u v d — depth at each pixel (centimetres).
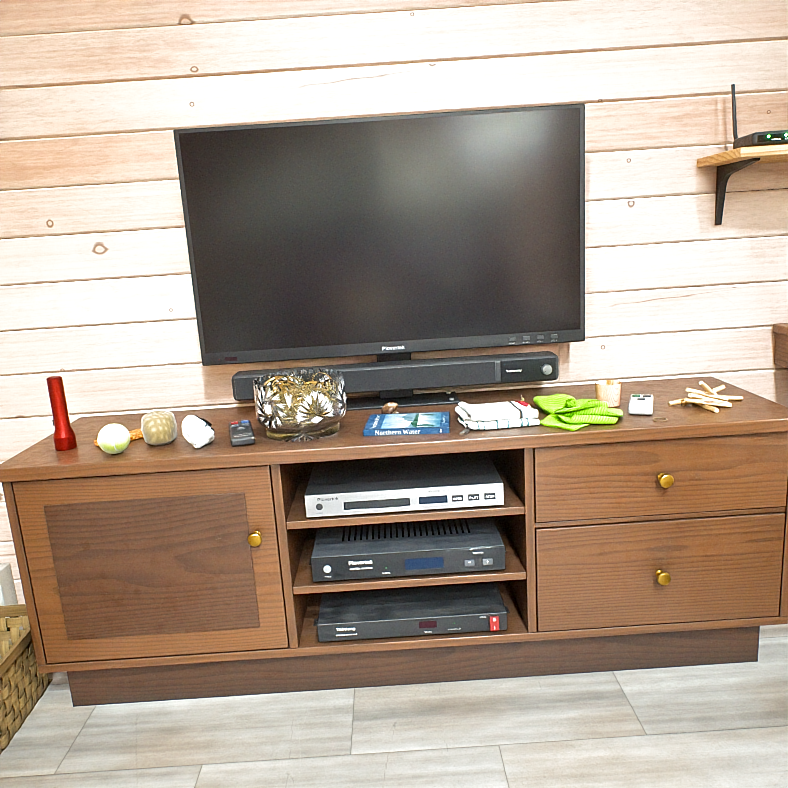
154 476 144.8
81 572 148.9
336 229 165.5
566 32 168.8
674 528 149.3
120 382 185.9
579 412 148.4
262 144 161.0
